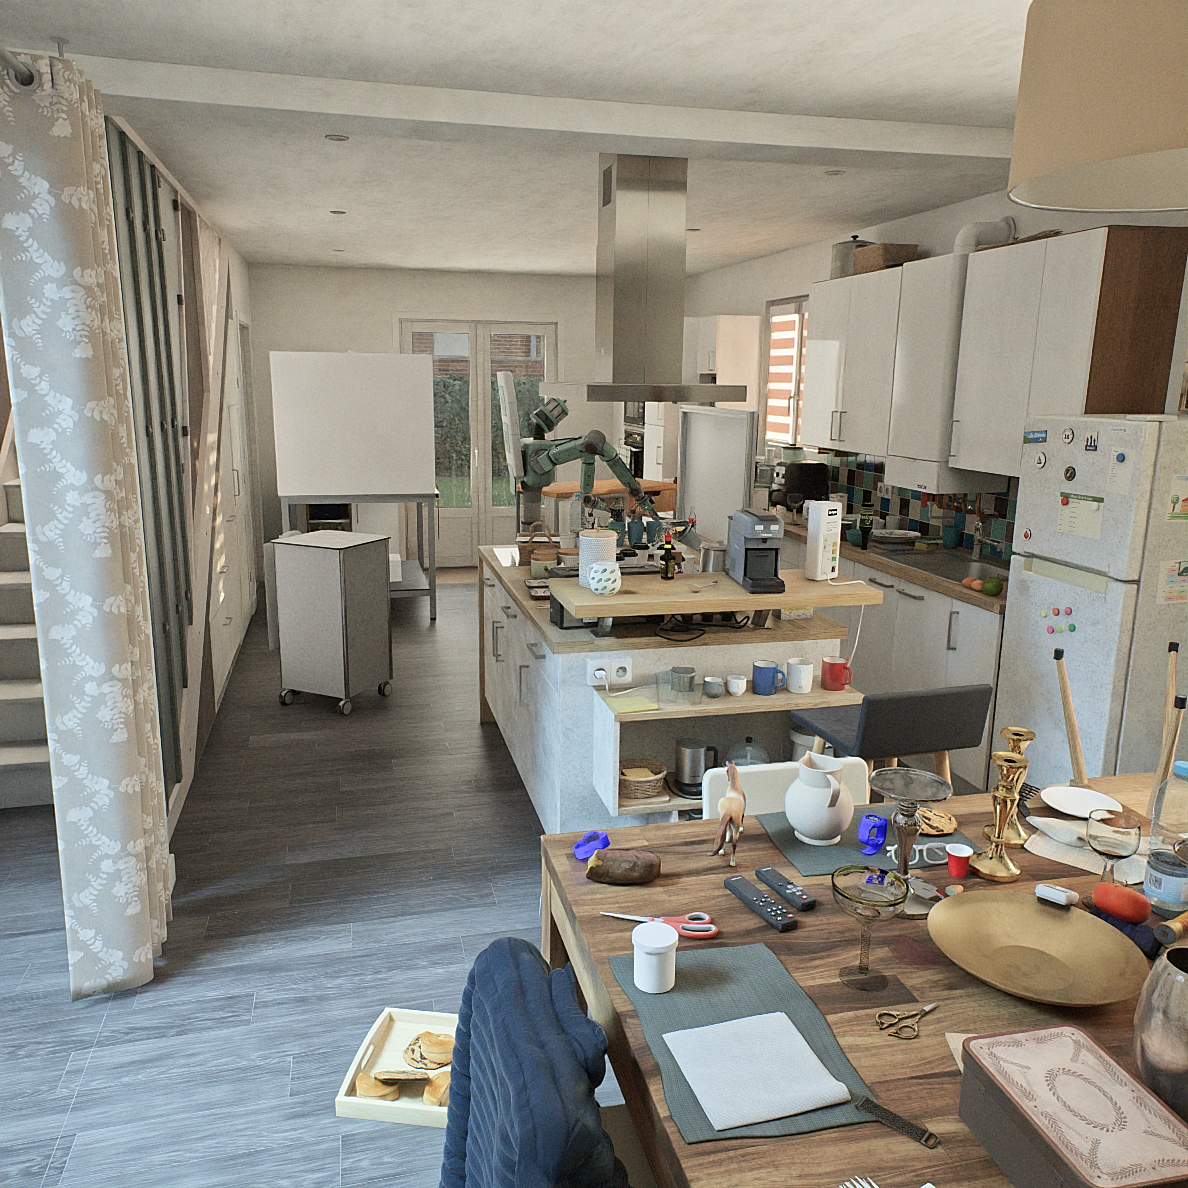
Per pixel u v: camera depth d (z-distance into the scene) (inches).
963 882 77.59
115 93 111.63
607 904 73.53
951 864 78.22
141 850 109.49
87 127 98.19
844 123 131.30
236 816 155.97
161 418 158.04
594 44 103.08
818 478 240.25
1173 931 67.31
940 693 106.21
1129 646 126.97
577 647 124.85
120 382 106.55
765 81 115.38
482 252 280.05
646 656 127.30
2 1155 89.85
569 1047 54.57
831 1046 58.28
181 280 181.83
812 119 130.21
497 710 180.67
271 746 184.87
